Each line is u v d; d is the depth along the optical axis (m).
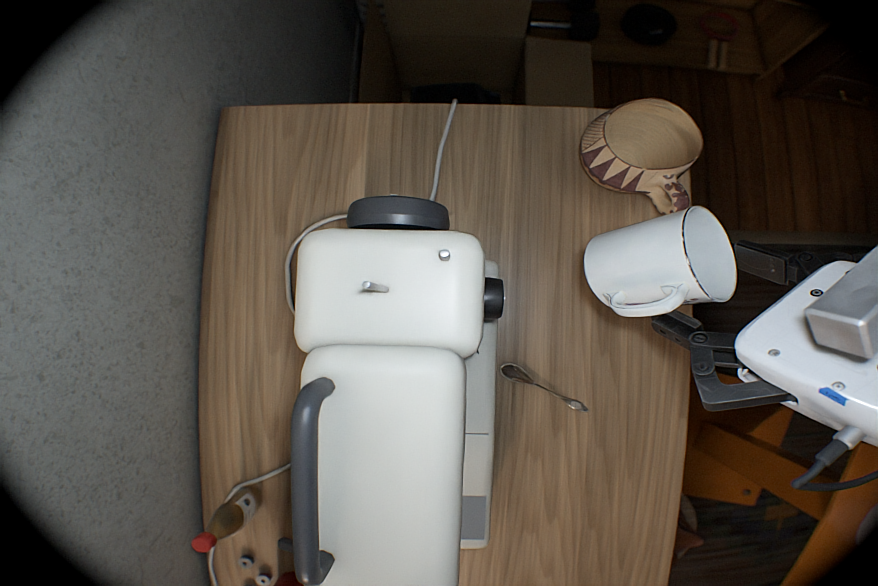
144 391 0.434
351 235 0.267
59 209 0.319
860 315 0.141
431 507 0.242
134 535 0.395
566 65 1.017
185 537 0.486
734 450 1.059
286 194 0.539
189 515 0.500
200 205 0.531
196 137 0.507
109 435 0.379
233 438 0.525
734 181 1.291
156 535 0.431
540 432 0.523
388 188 0.538
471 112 0.542
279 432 0.525
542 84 1.008
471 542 0.429
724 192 1.290
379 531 0.240
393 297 0.261
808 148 1.295
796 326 0.211
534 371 0.526
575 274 0.531
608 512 0.517
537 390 0.525
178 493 0.483
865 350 0.145
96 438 0.362
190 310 0.520
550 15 1.241
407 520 0.241
